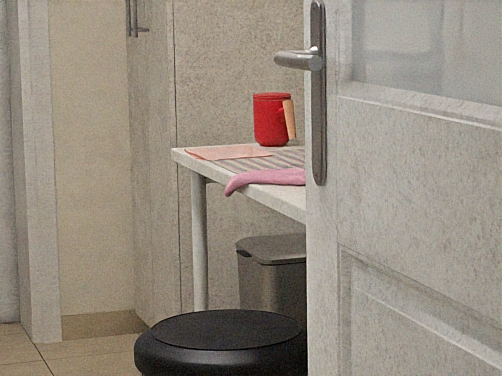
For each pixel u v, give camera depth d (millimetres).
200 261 2978
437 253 1375
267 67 3678
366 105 1528
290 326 2405
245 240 3621
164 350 2302
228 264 3723
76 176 4120
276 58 1619
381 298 1536
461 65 2878
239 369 2244
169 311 3751
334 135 1629
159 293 3852
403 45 3257
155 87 3735
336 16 1602
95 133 4120
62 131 4086
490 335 1300
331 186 1650
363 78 1611
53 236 4107
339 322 1660
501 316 1252
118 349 4065
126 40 4045
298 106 3723
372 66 3447
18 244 4318
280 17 3669
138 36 3891
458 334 1357
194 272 2990
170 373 2271
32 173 4074
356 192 1574
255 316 2471
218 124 3656
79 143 4108
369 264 1563
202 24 3601
